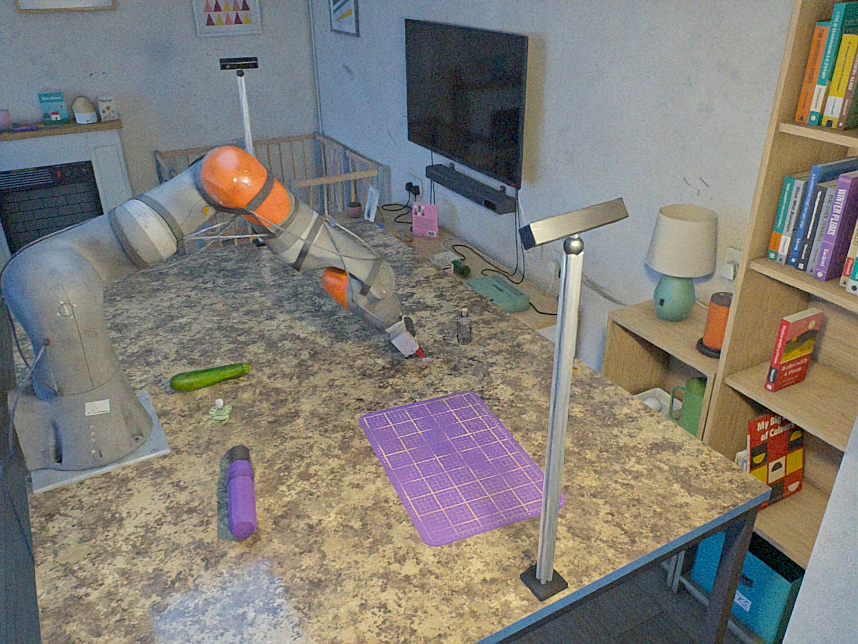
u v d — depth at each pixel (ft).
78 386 4.672
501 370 5.999
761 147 6.287
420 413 5.435
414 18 11.188
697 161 6.945
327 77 15.029
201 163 4.885
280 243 5.155
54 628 3.736
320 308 7.081
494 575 4.026
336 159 15.213
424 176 12.149
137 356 6.266
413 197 12.718
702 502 4.542
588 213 2.968
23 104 13.191
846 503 2.433
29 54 12.922
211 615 3.800
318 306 7.122
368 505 4.546
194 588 3.963
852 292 4.921
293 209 5.074
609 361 7.268
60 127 13.023
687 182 7.115
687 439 5.129
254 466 4.904
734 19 6.228
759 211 5.265
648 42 7.139
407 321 5.939
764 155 5.089
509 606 3.834
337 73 14.493
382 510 4.504
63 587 3.978
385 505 4.545
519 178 9.049
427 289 7.457
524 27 8.823
